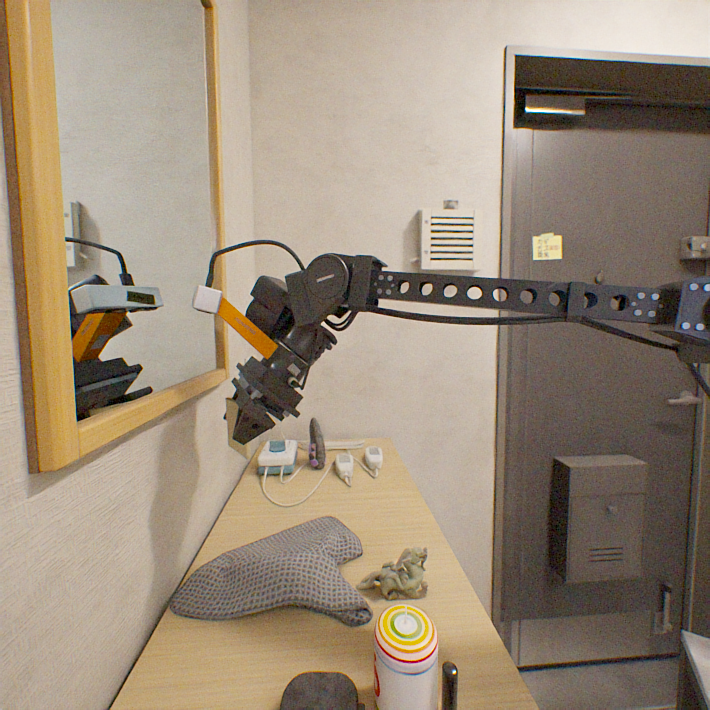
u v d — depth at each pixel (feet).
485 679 1.007
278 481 2.293
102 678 0.967
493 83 3.115
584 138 3.733
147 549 1.213
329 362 3.173
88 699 0.911
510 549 4.000
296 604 1.229
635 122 3.767
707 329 0.985
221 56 2.146
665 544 4.166
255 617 1.225
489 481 3.383
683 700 1.747
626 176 3.801
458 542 3.402
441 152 3.121
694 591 4.143
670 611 4.237
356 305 1.284
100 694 0.958
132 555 1.121
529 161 3.702
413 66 3.048
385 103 3.051
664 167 3.830
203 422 1.768
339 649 1.103
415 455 3.303
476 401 3.314
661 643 4.259
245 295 2.704
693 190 3.876
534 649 4.118
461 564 3.421
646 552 4.152
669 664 4.192
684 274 3.939
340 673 0.957
